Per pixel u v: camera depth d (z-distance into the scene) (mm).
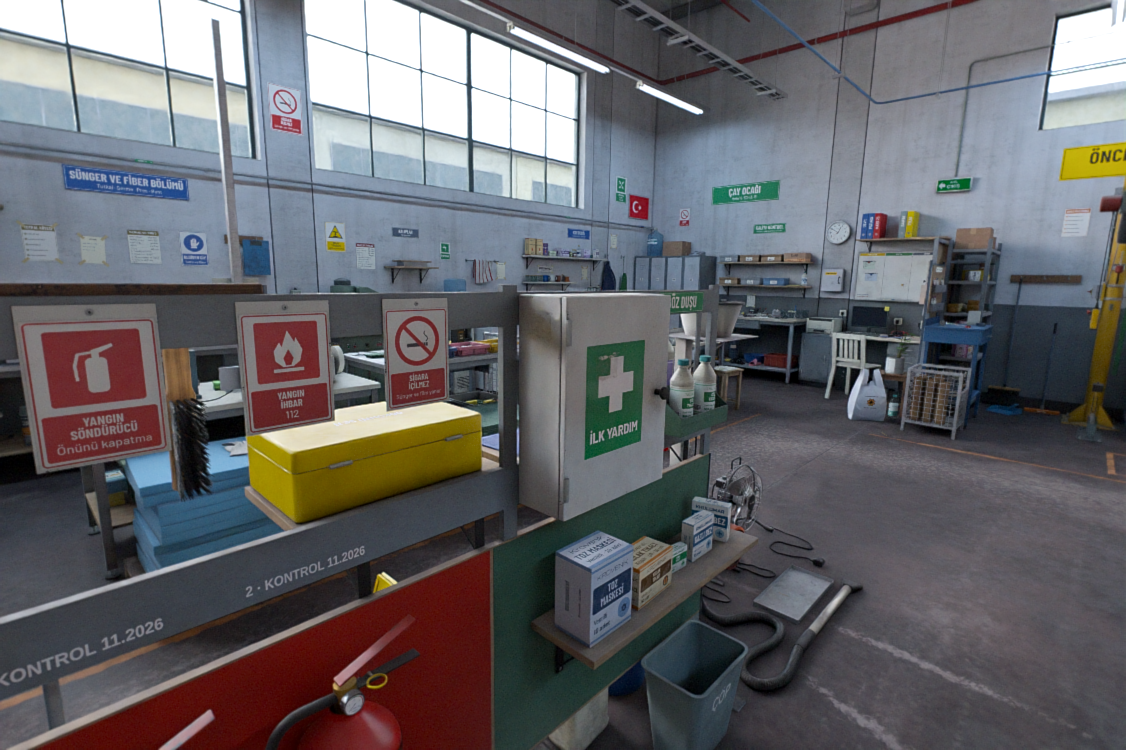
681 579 1486
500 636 1229
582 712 1630
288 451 924
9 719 1749
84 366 654
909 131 6841
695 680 1825
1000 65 6177
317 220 5515
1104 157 5693
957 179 6522
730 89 8360
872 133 7121
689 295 1623
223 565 795
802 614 2362
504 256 7313
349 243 5780
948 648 2163
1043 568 2786
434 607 1084
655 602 1379
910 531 3177
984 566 2797
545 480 1143
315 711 801
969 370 5291
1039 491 3826
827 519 3319
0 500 3398
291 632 887
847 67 7234
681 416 1543
